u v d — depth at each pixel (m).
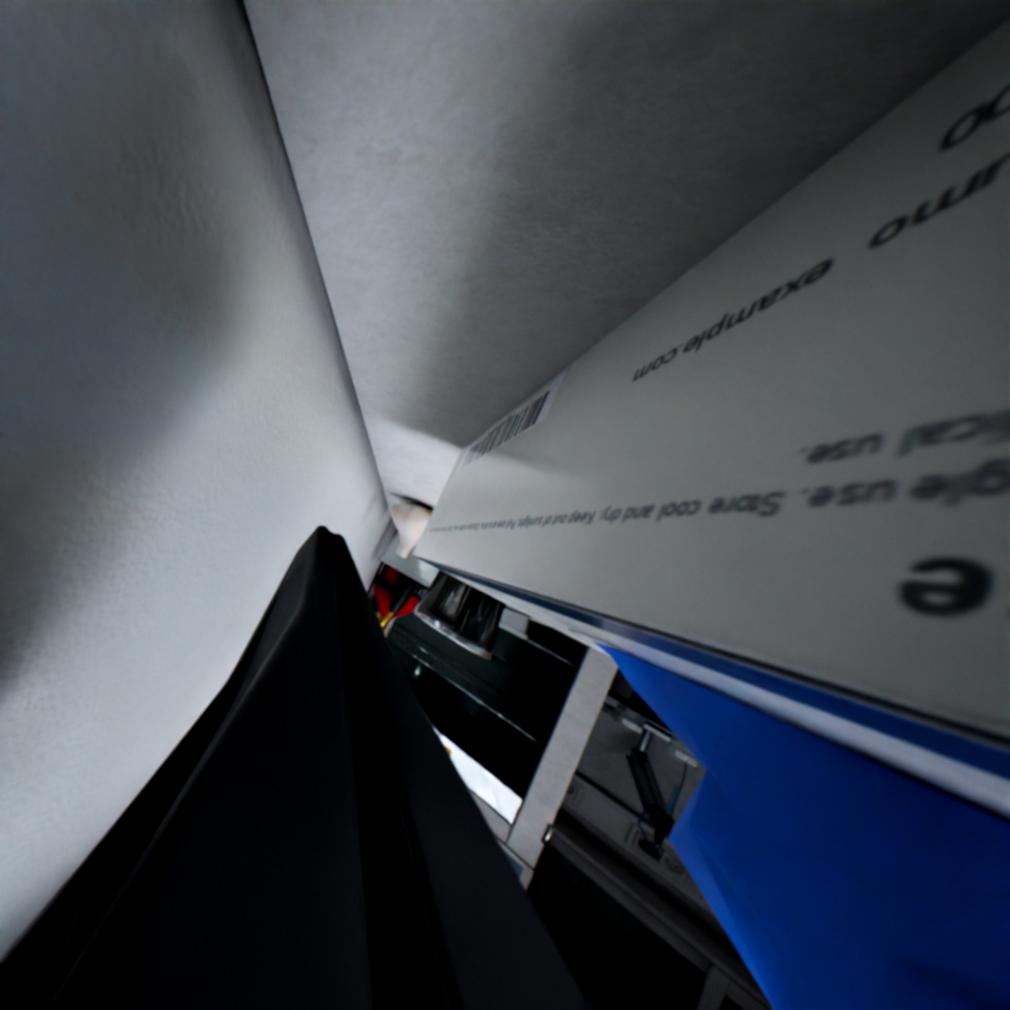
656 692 0.075
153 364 0.078
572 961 1.130
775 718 0.055
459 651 1.588
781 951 0.052
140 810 0.060
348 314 0.124
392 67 0.056
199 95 0.064
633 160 0.052
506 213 0.068
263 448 0.138
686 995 1.112
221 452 0.114
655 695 0.076
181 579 0.125
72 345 0.062
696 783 1.190
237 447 0.121
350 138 0.069
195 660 0.164
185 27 0.057
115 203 0.059
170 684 0.152
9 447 0.060
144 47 0.054
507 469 0.102
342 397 0.191
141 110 0.057
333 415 0.190
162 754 0.176
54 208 0.052
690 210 0.054
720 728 0.063
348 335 0.137
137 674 0.125
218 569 0.147
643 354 0.062
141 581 0.106
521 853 0.959
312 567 0.063
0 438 0.058
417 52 0.053
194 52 0.060
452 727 1.513
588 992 1.210
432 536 0.156
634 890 1.098
